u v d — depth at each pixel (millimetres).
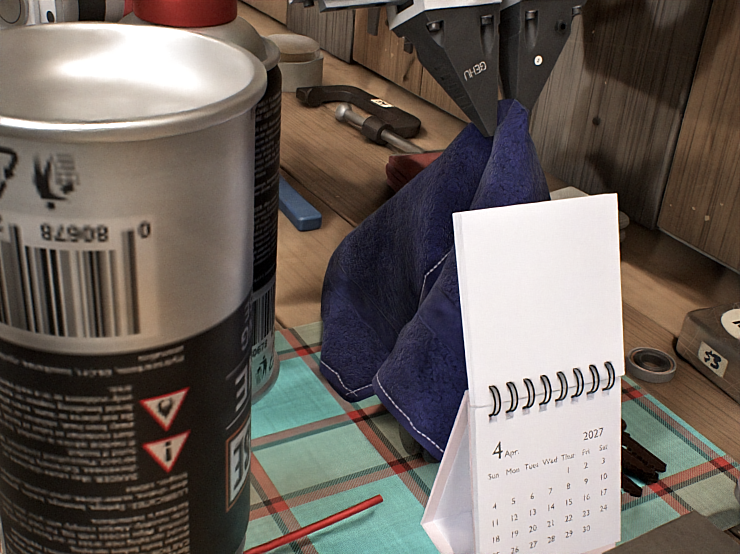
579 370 410
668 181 751
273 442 509
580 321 408
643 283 706
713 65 692
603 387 420
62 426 291
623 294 689
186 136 257
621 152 788
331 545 446
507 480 407
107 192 253
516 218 390
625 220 750
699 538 293
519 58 466
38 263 263
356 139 924
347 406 541
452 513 464
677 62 720
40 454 299
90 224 257
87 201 253
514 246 391
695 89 711
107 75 323
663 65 732
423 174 511
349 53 1131
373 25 997
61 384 283
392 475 492
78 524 311
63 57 320
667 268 731
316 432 519
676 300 687
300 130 935
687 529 297
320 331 609
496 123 475
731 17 671
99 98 315
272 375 552
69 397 285
